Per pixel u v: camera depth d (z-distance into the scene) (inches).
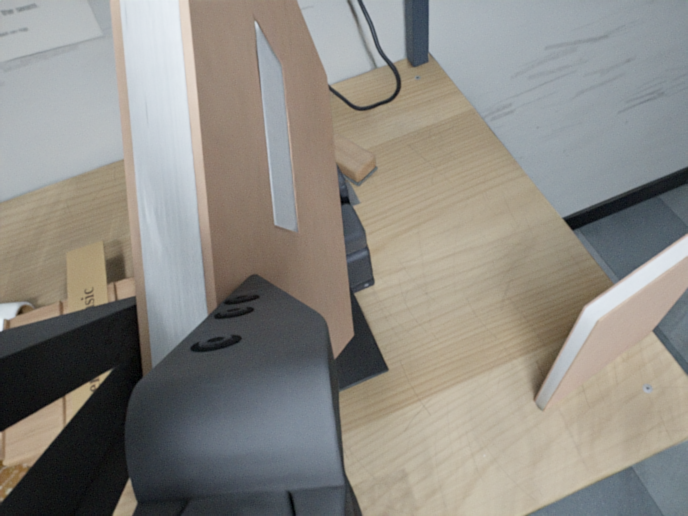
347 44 36.05
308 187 8.68
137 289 4.03
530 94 46.92
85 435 3.76
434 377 25.23
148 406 1.97
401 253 29.13
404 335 26.54
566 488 22.09
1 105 30.62
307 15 33.36
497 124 48.40
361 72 38.28
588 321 16.65
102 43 30.06
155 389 2.03
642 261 66.56
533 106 48.34
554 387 21.40
